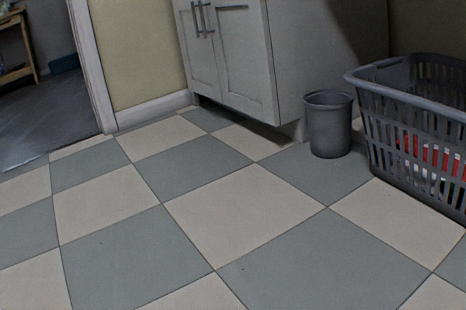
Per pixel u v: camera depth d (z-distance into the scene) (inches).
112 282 25.63
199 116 57.02
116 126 56.34
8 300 23.57
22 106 94.11
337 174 35.30
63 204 37.77
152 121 58.57
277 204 32.42
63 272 27.02
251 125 50.35
